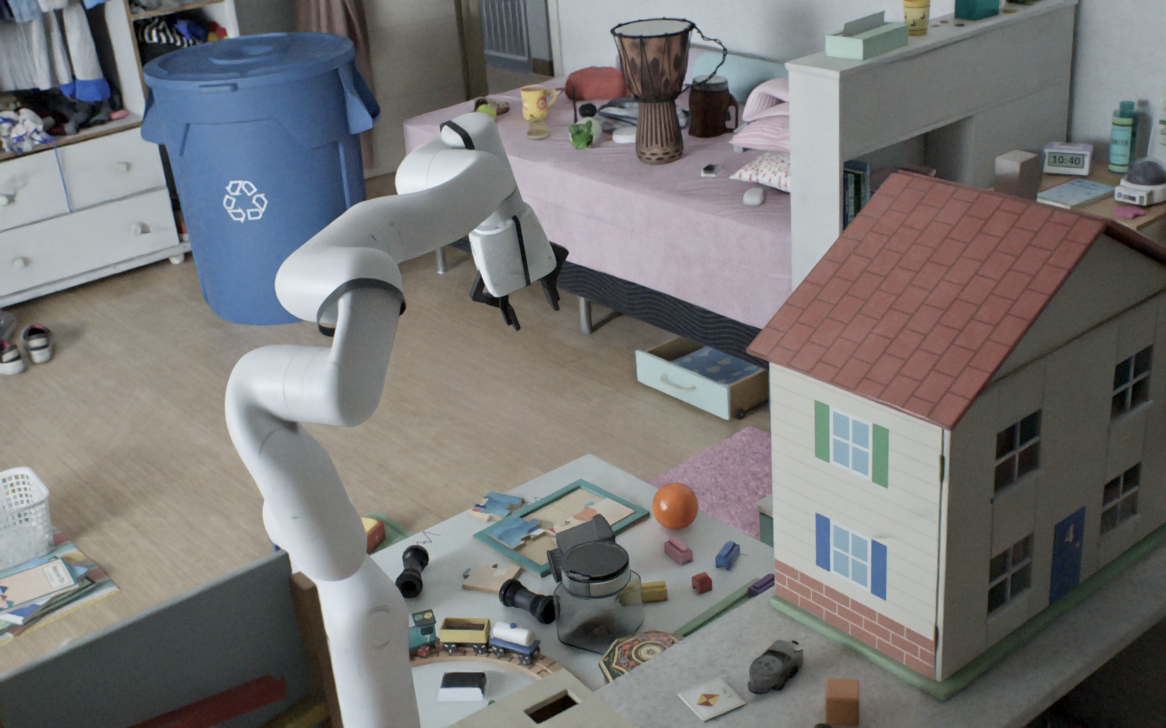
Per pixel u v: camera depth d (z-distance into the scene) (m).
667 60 4.041
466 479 3.696
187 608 1.101
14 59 5.035
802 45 4.659
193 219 4.709
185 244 5.375
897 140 3.479
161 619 1.089
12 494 3.603
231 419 1.528
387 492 3.666
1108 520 1.802
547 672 1.970
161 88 4.441
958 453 1.422
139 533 3.574
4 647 3.162
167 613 1.091
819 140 3.386
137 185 5.197
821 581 1.635
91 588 3.325
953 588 1.492
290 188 4.564
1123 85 3.804
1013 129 3.785
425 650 2.018
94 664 1.063
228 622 1.130
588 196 4.182
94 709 1.074
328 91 4.535
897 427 1.456
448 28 6.164
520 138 4.572
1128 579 1.703
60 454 4.012
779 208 3.751
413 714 1.721
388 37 6.039
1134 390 1.751
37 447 4.064
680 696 1.565
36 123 4.899
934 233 1.545
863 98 3.351
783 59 4.747
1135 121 3.765
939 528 1.458
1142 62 3.739
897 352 1.458
